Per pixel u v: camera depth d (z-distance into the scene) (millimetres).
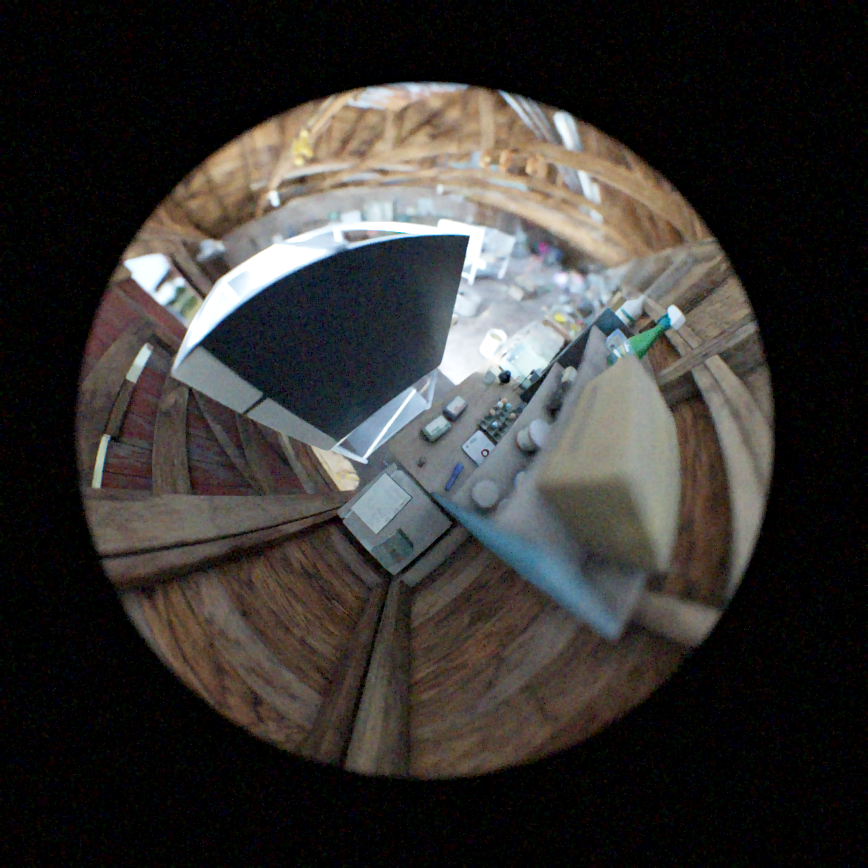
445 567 640
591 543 137
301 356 372
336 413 702
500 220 4344
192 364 133
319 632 239
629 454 77
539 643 122
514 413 1036
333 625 297
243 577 203
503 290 3286
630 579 71
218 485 349
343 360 510
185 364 119
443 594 464
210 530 173
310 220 1658
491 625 231
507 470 487
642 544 63
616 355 278
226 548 185
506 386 1114
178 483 175
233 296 481
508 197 1301
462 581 472
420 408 1679
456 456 928
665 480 68
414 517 809
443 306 631
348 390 652
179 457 209
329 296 298
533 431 429
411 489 855
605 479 90
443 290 542
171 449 184
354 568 656
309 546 559
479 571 462
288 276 189
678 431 133
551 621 148
